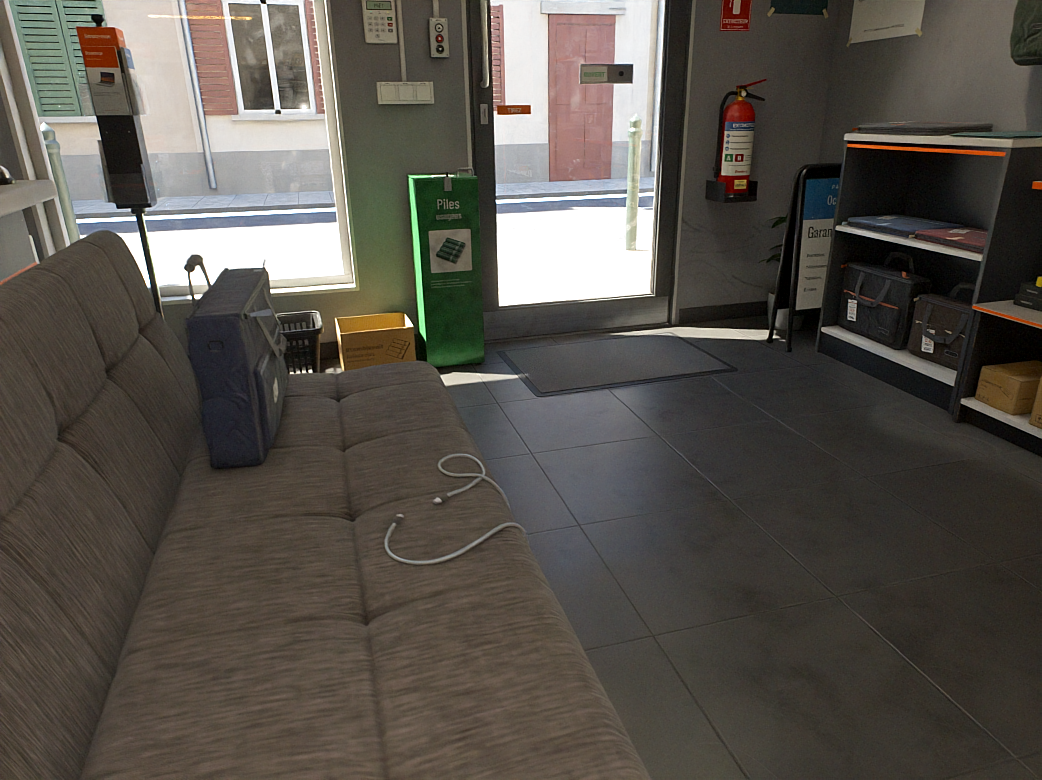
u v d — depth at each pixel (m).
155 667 0.868
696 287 3.643
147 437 1.314
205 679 0.847
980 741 1.261
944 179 2.880
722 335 3.491
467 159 3.114
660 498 2.048
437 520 1.164
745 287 3.722
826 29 3.360
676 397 2.756
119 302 1.439
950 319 2.619
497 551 1.082
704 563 1.754
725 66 3.288
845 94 3.360
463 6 2.903
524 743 0.761
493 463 2.264
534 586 1.005
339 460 1.392
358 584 1.030
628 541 1.847
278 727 0.783
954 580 1.681
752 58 3.310
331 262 5.316
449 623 0.935
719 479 2.147
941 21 2.827
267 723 0.787
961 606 1.595
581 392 2.819
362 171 3.013
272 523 1.168
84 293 1.286
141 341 1.488
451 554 1.077
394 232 3.136
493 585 1.006
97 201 9.182
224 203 8.840
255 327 1.366
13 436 0.893
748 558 1.771
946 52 2.820
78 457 1.048
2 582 0.777
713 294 3.684
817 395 2.755
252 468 1.351
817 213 3.079
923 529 1.882
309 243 6.682
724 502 2.022
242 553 1.086
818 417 2.561
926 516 1.941
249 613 0.958
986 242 2.353
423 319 3.023
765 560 1.763
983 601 1.610
